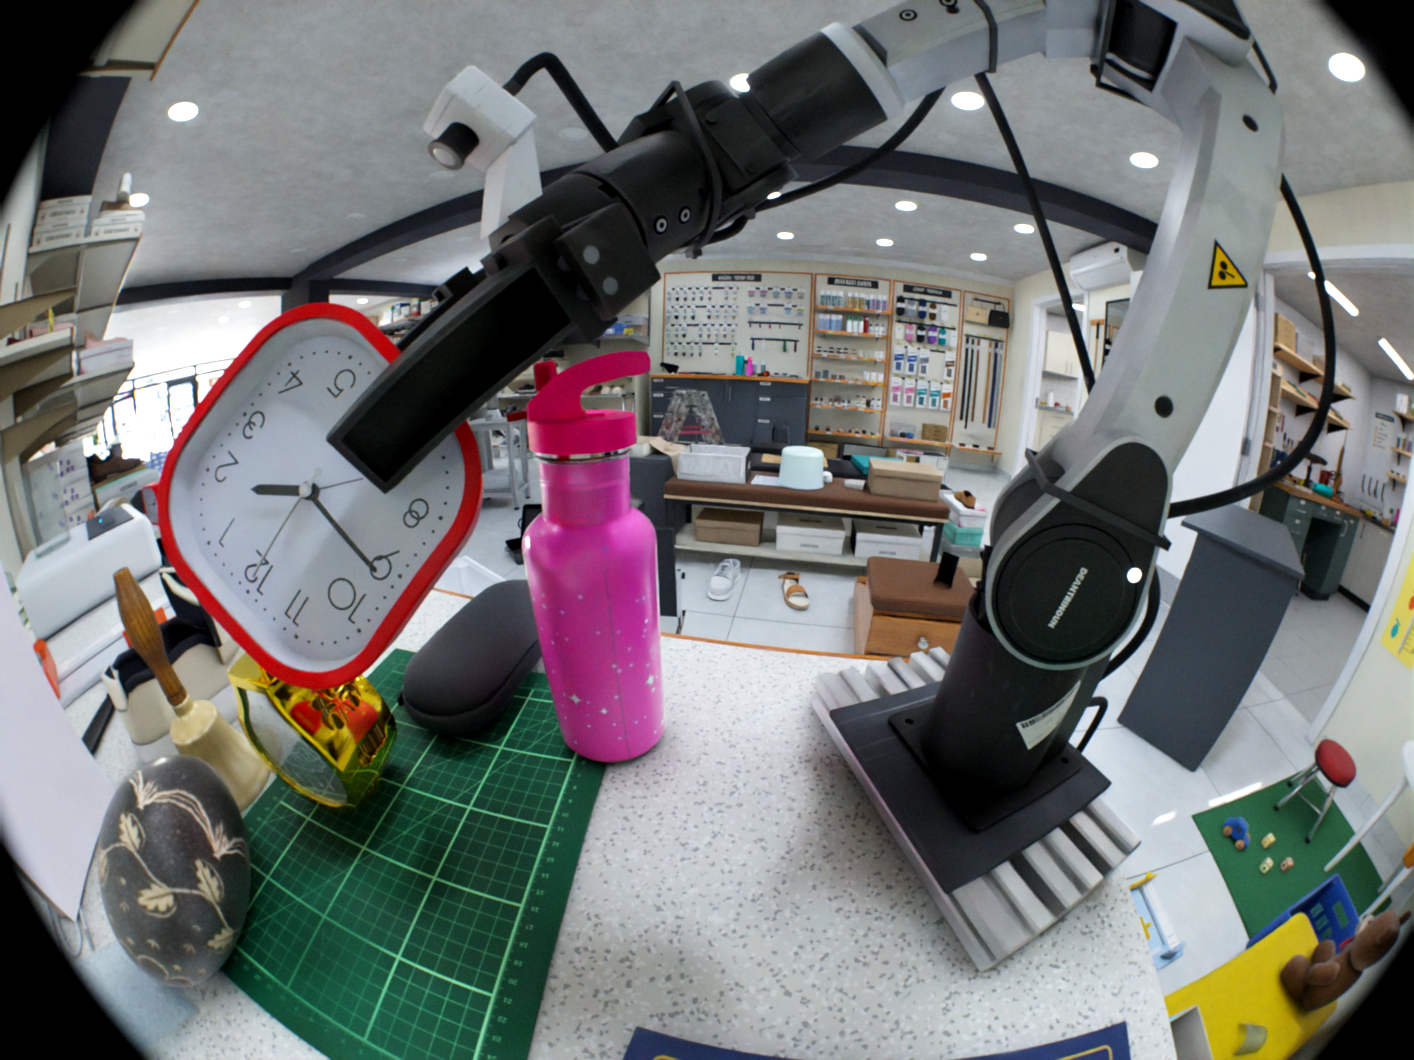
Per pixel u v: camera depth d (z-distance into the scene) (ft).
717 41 3.472
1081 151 4.140
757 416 16.279
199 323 8.841
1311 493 4.573
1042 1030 0.234
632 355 0.626
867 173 6.596
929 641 4.149
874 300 14.697
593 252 0.314
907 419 16.551
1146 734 3.306
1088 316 9.193
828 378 16.593
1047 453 0.589
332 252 8.515
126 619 0.276
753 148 0.532
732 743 0.871
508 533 8.719
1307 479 4.915
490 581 5.092
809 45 0.394
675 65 4.011
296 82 1.831
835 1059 0.277
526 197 0.409
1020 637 0.460
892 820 0.641
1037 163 5.098
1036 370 13.151
